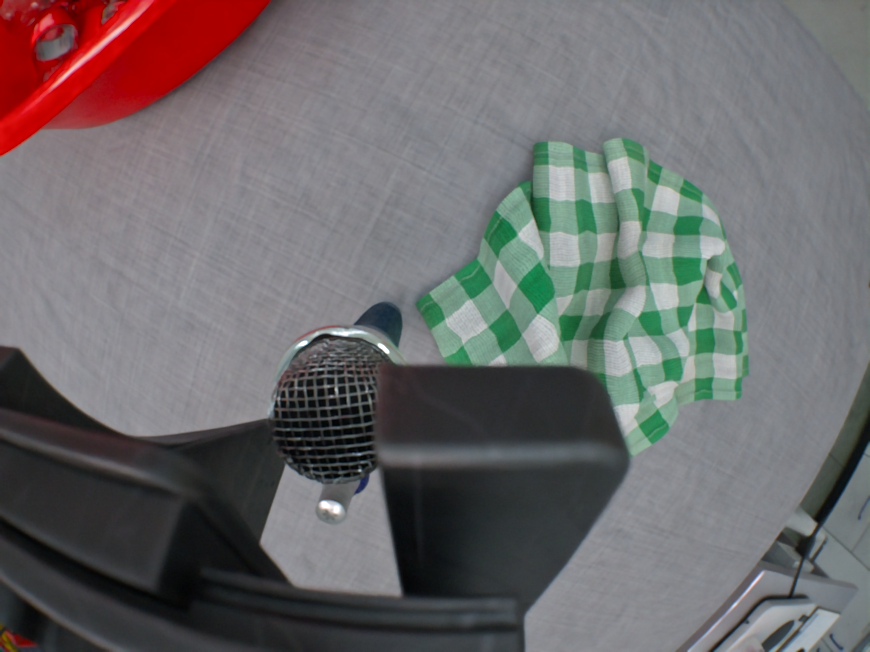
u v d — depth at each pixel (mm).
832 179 248
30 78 217
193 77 247
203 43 201
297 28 241
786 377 288
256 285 279
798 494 316
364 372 113
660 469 304
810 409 295
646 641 355
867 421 1244
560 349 231
